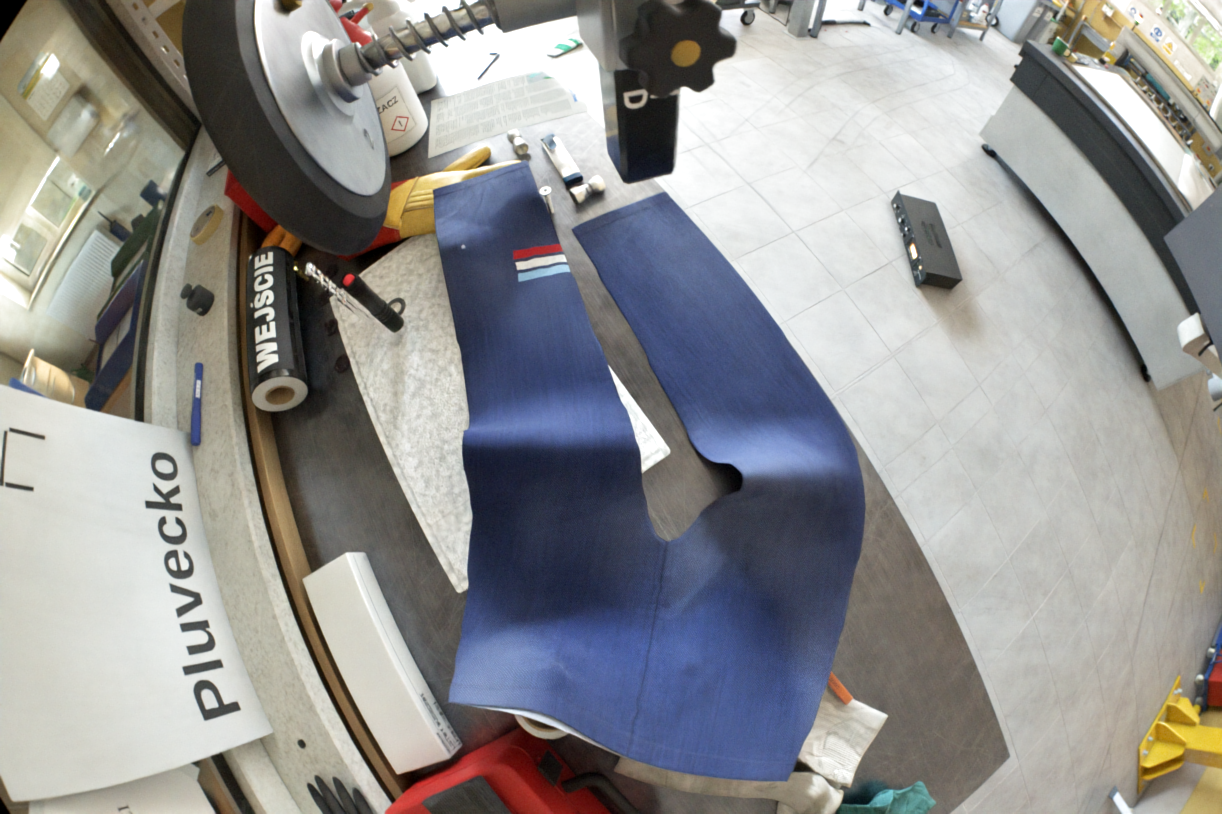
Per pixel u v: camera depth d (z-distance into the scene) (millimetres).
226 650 330
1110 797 628
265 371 426
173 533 336
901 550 420
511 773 291
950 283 1407
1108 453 1209
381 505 460
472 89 673
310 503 463
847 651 394
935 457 1270
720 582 421
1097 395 1287
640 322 504
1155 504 1103
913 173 1632
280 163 124
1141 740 711
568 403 470
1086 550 1110
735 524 434
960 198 1592
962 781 323
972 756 333
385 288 538
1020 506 1196
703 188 1603
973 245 1510
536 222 535
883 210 1561
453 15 157
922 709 364
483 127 630
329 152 160
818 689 358
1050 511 1177
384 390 495
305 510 461
